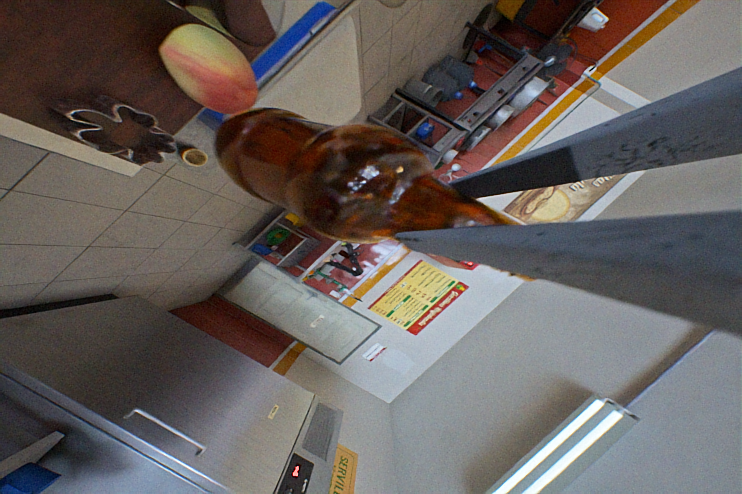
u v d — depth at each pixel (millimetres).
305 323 2545
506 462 1256
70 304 1162
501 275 2519
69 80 175
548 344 1654
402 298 2529
